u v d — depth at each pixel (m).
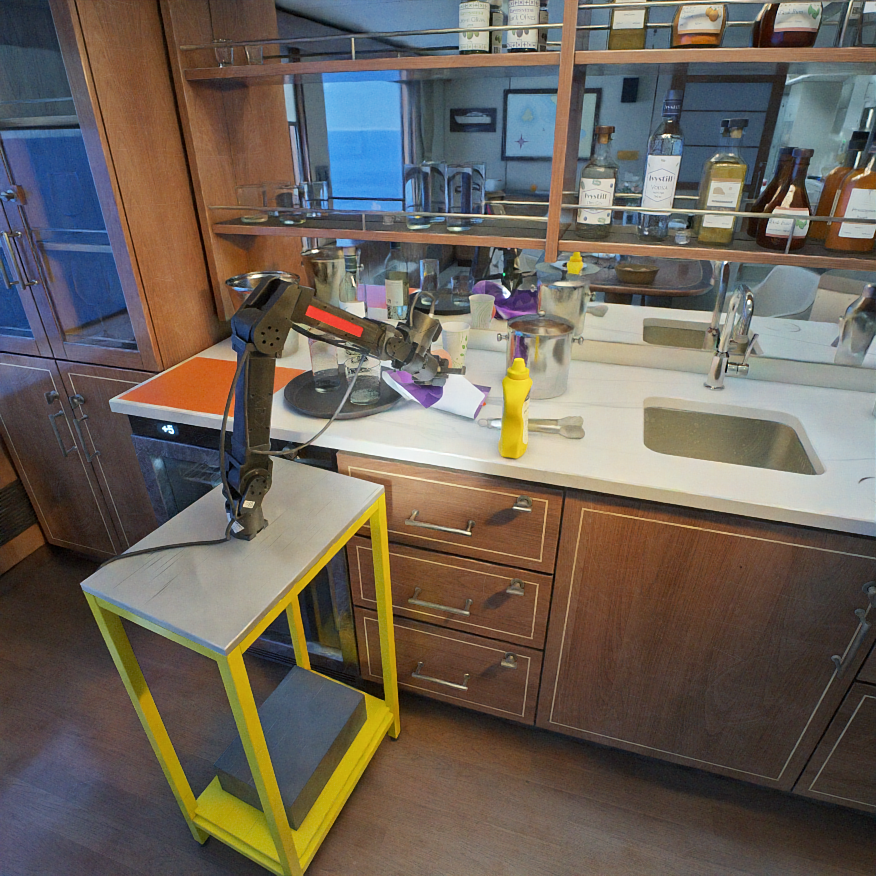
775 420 1.304
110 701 1.655
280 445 1.278
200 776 1.462
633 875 1.259
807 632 1.085
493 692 1.454
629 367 1.519
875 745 1.164
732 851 1.298
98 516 1.933
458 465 1.126
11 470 1.971
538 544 1.183
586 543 1.145
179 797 1.202
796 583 1.043
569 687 1.359
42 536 2.125
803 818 1.358
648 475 1.050
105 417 1.680
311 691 1.408
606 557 1.146
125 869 1.267
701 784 1.438
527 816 1.376
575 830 1.346
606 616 1.219
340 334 0.977
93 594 0.899
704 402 1.336
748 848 1.302
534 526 1.164
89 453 1.785
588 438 1.175
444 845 1.319
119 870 1.265
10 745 1.527
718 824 1.351
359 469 1.235
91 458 1.743
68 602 2.006
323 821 1.246
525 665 1.369
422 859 1.293
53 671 1.746
